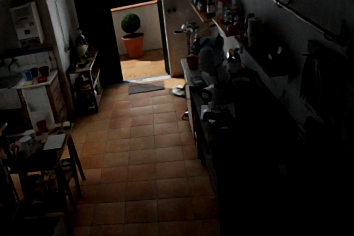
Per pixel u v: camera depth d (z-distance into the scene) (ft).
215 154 8.435
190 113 14.127
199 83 12.023
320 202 7.222
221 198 8.897
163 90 19.634
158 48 26.982
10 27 17.289
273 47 8.459
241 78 11.354
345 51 5.222
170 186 12.142
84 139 16.501
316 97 6.569
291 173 8.289
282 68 7.853
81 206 12.208
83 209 12.043
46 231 9.949
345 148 6.019
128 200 11.957
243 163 8.410
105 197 12.362
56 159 10.535
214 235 9.851
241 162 8.406
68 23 20.069
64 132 12.032
